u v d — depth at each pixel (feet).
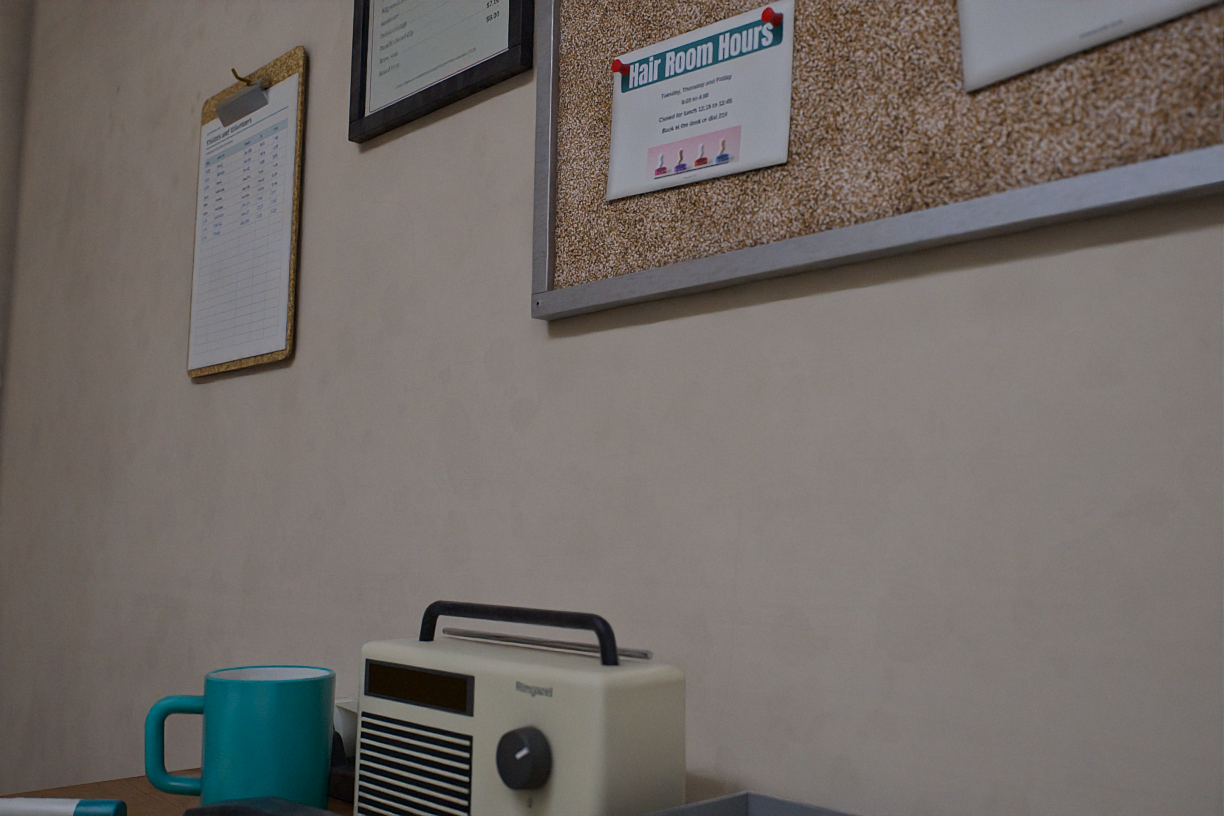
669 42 2.387
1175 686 1.591
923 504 1.901
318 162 3.507
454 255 2.941
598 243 2.496
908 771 1.876
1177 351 1.630
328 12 3.548
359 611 3.111
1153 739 1.606
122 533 4.353
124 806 2.327
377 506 3.094
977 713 1.799
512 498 2.681
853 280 2.043
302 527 3.375
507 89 2.841
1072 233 1.758
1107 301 1.709
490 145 2.871
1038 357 1.779
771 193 2.156
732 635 2.168
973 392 1.854
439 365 2.944
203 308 3.935
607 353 2.490
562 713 1.855
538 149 2.642
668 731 1.907
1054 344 1.763
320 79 3.546
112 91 4.872
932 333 1.918
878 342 1.993
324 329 3.387
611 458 2.451
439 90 2.979
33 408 5.243
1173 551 1.610
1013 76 1.818
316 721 2.311
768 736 2.086
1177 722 1.585
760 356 2.181
